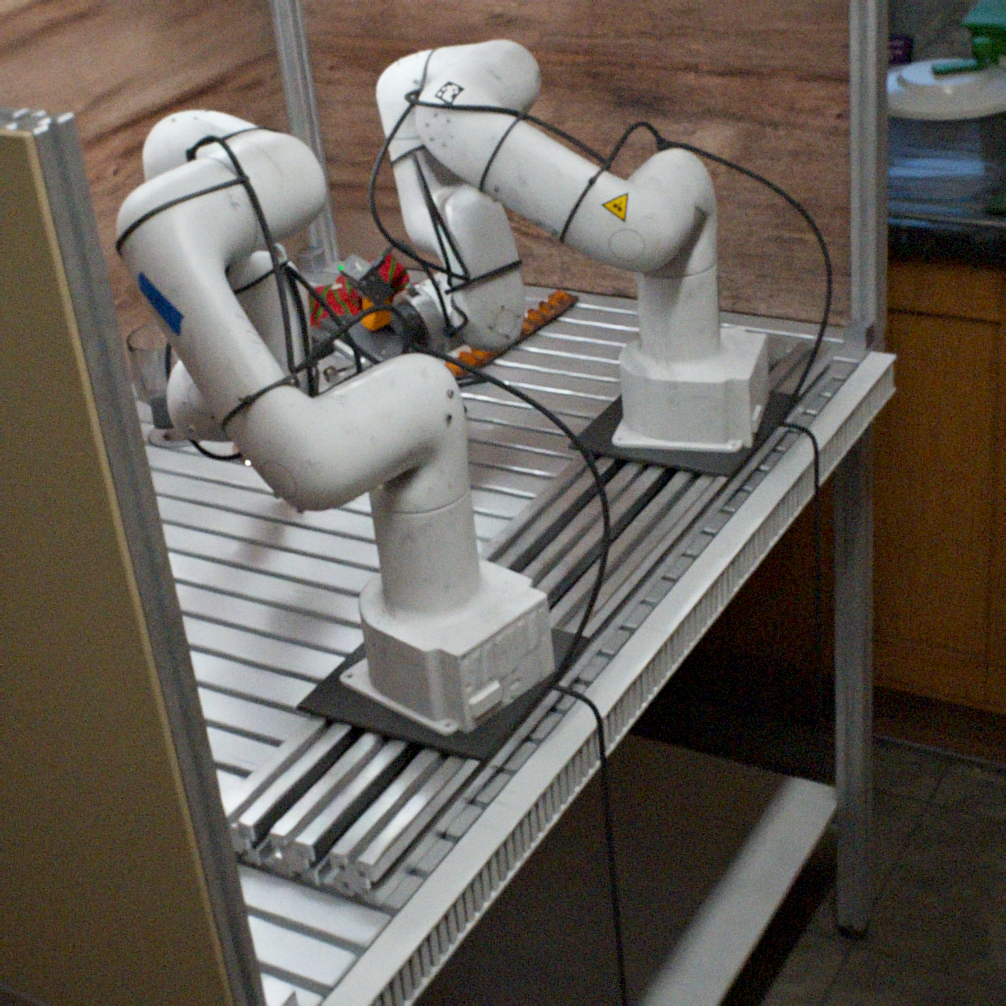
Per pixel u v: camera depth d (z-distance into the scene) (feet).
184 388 5.006
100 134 6.736
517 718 4.702
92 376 3.093
